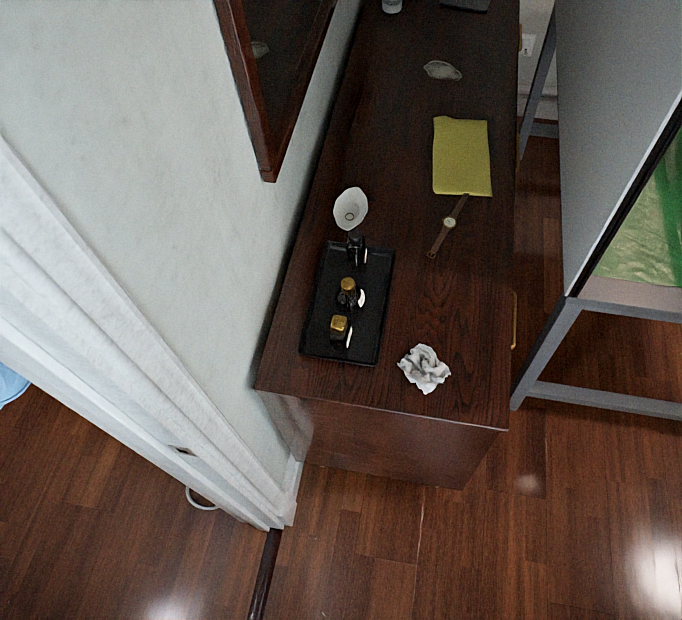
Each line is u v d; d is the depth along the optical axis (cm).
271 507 143.6
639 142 85.5
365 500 172.9
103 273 54.8
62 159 49.2
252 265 106.5
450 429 110.3
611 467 178.1
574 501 172.5
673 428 184.9
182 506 172.2
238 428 110.7
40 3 44.3
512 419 186.8
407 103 153.8
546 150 255.6
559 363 197.8
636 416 187.2
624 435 183.7
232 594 159.2
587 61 125.5
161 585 160.5
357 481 176.0
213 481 111.2
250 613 156.4
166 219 69.8
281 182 119.1
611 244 126.6
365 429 120.7
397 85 158.0
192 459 94.5
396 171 139.9
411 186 137.1
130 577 161.6
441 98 154.9
